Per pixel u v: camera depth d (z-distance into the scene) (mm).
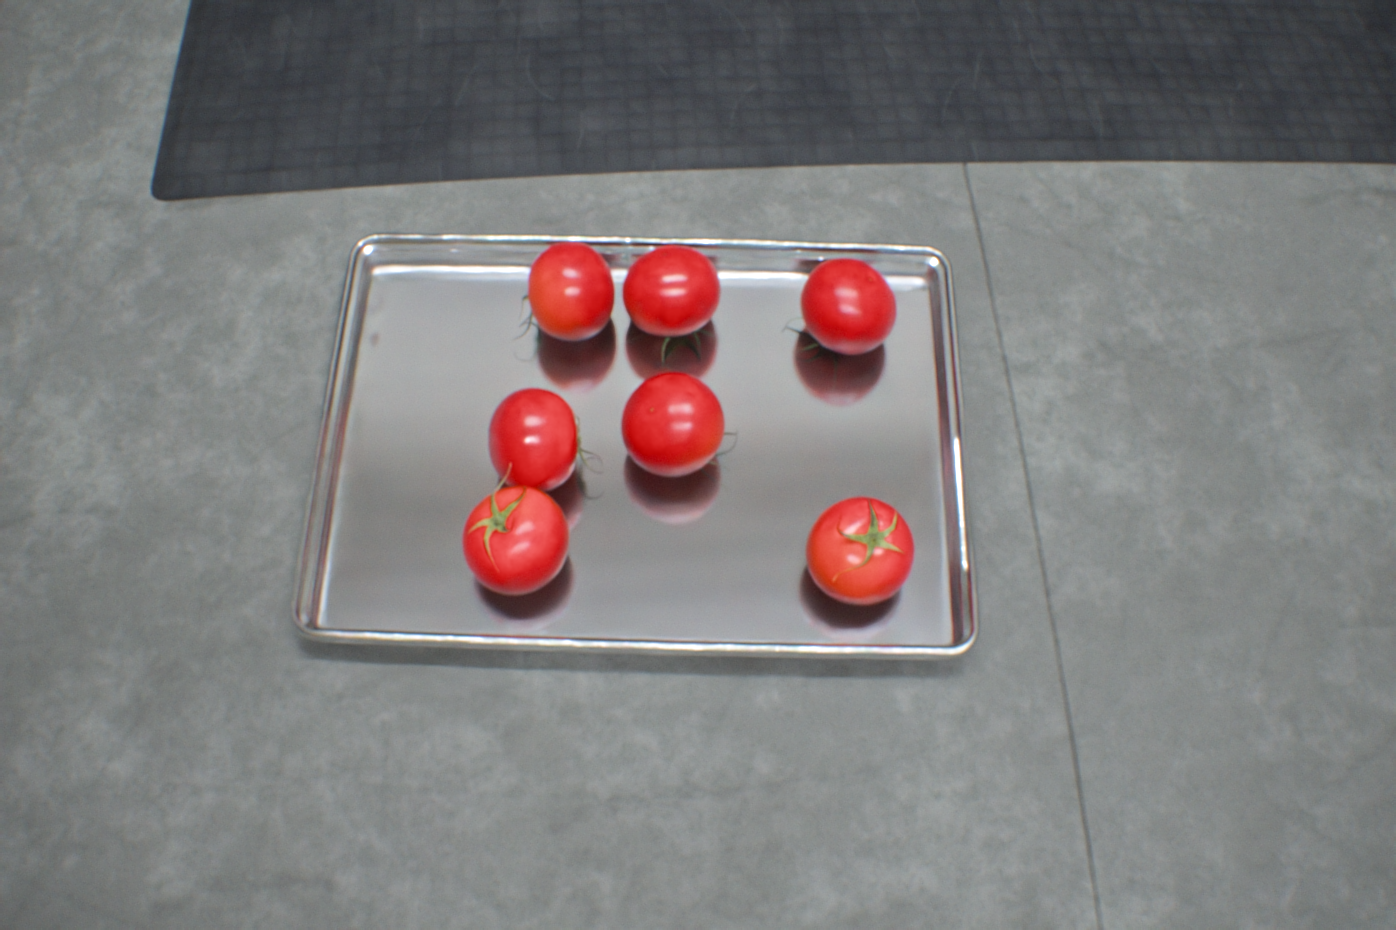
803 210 1142
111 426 1038
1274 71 1227
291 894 875
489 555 930
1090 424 1051
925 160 1168
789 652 933
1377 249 1139
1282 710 943
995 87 1204
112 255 1115
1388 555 1001
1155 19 1253
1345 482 1030
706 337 1081
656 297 1027
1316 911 875
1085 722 939
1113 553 1000
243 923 865
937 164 1168
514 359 1069
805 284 1047
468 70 1204
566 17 1236
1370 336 1096
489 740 929
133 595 972
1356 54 1244
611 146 1163
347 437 1035
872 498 960
